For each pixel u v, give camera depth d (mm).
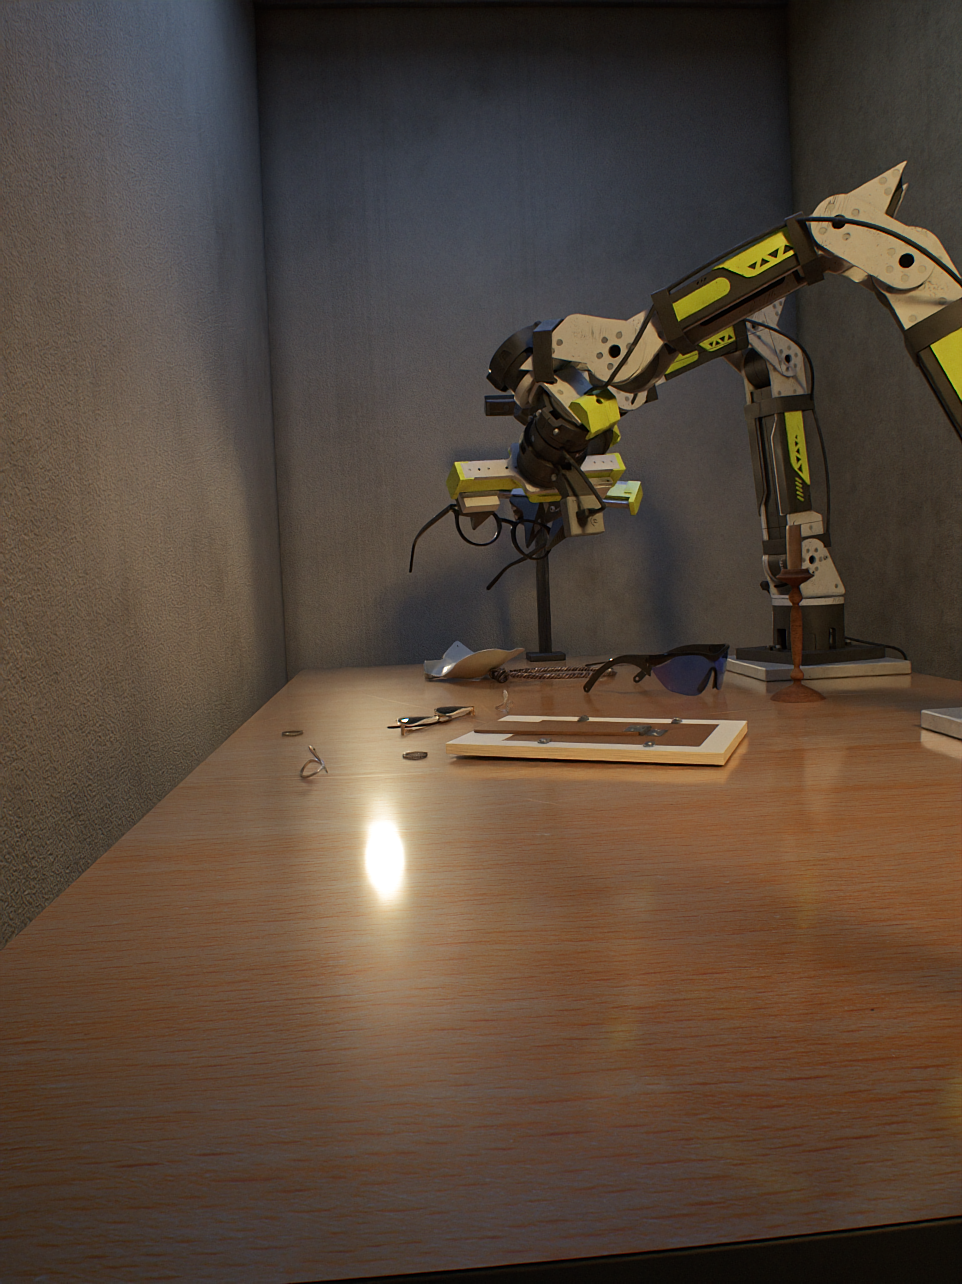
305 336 1924
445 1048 326
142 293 985
